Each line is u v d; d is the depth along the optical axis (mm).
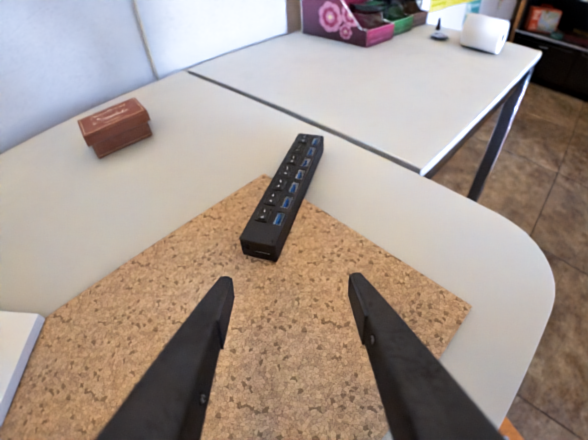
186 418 63
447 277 227
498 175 1463
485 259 236
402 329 89
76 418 161
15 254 264
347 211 283
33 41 404
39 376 178
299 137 336
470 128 402
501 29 538
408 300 212
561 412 718
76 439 152
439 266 235
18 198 328
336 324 203
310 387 175
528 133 1733
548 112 1924
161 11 529
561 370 801
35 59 419
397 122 392
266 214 249
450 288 220
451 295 212
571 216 1239
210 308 101
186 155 364
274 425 161
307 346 193
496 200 1339
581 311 926
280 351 192
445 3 1281
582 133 1728
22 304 224
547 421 708
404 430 62
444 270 232
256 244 231
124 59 527
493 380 171
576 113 1919
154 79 589
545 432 689
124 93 559
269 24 717
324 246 251
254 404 169
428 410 62
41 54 422
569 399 738
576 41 1958
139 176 340
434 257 241
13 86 412
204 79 559
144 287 230
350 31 622
